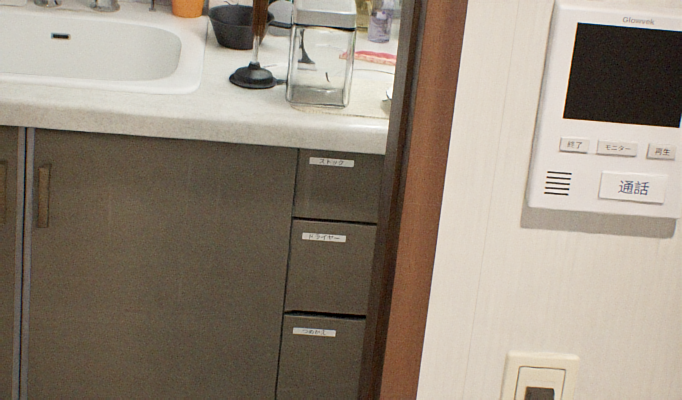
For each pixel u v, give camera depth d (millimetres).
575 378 1644
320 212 3004
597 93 1510
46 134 2938
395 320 1567
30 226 3004
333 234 3021
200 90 2998
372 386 1646
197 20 3322
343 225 3015
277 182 2981
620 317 1626
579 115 1518
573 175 1542
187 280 3051
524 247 1596
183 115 2897
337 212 3005
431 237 1535
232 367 3122
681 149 1533
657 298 1619
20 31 3283
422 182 1514
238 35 3185
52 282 3049
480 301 1617
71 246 3022
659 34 1490
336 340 3103
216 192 2986
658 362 1646
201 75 3052
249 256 3035
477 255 1598
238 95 2993
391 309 1563
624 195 1546
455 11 1453
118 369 3119
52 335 3090
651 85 1508
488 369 1646
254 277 3051
